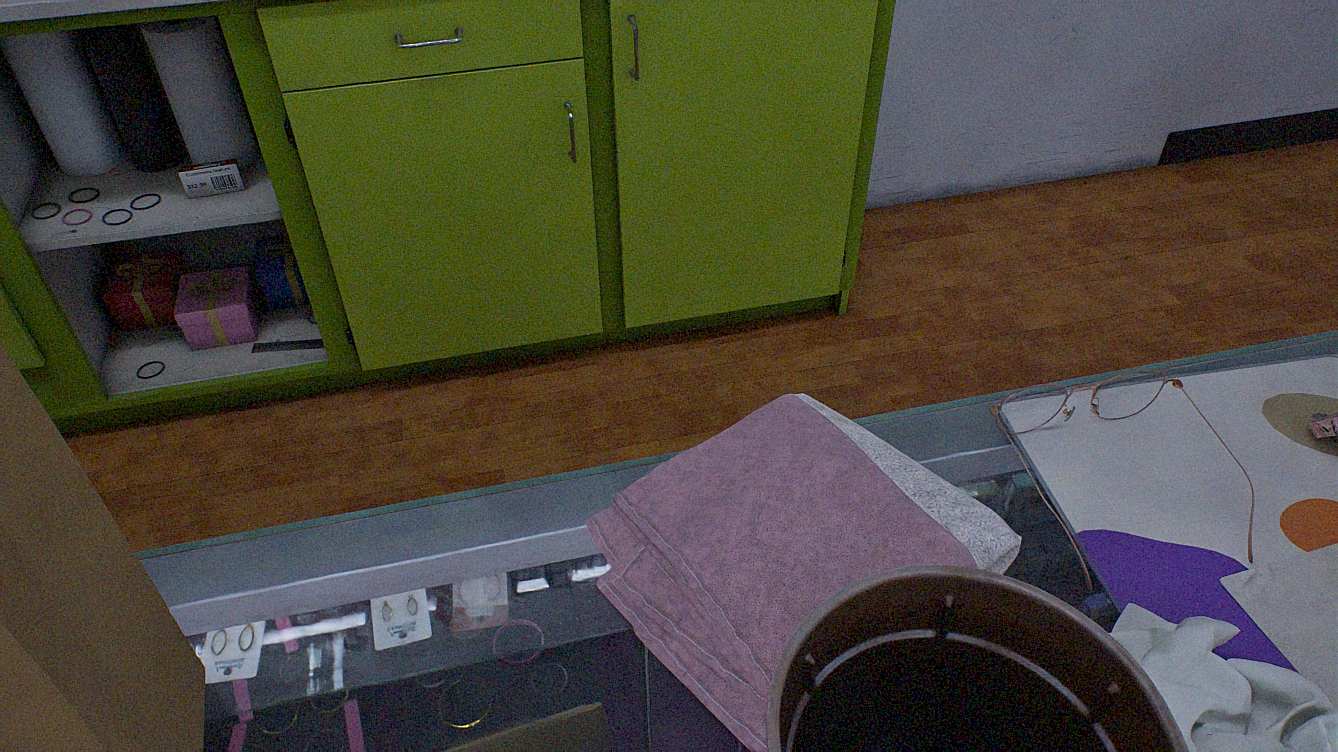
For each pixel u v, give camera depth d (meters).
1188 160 2.784
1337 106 2.786
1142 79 2.567
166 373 2.039
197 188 1.841
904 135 2.509
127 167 1.934
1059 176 2.718
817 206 2.046
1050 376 2.157
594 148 1.860
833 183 2.017
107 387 2.011
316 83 1.639
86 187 1.883
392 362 2.057
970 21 2.339
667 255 2.039
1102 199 2.654
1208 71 2.600
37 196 1.862
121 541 0.507
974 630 0.466
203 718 0.573
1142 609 0.600
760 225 2.044
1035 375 2.160
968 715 0.498
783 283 2.163
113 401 1.985
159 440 2.052
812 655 0.442
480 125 1.755
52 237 1.765
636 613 0.613
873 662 0.476
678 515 0.638
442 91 1.697
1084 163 2.708
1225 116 2.715
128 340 2.117
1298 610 0.614
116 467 1.999
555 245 1.959
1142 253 2.477
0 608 0.371
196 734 0.557
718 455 0.678
